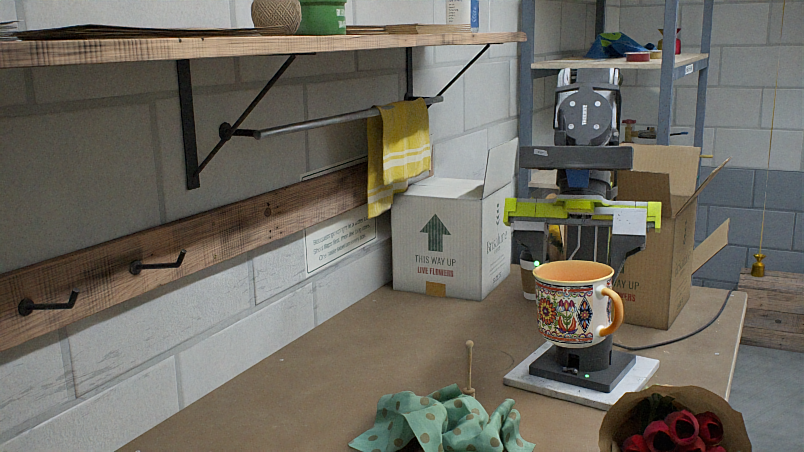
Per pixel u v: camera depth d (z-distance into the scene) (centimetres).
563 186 93.7
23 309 93.6
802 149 369.8
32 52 64.8
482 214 166.1
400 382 132.0
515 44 254.1
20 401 97.4
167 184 116.9
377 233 179.2
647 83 395.1
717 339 147.6
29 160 95.3
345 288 168.5
